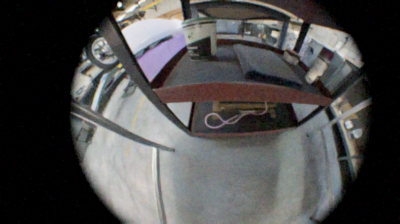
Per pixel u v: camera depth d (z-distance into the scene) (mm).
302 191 245
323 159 340
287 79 190
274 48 360
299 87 202
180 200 311
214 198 350
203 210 278
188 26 140
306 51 541
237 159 514
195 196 351
